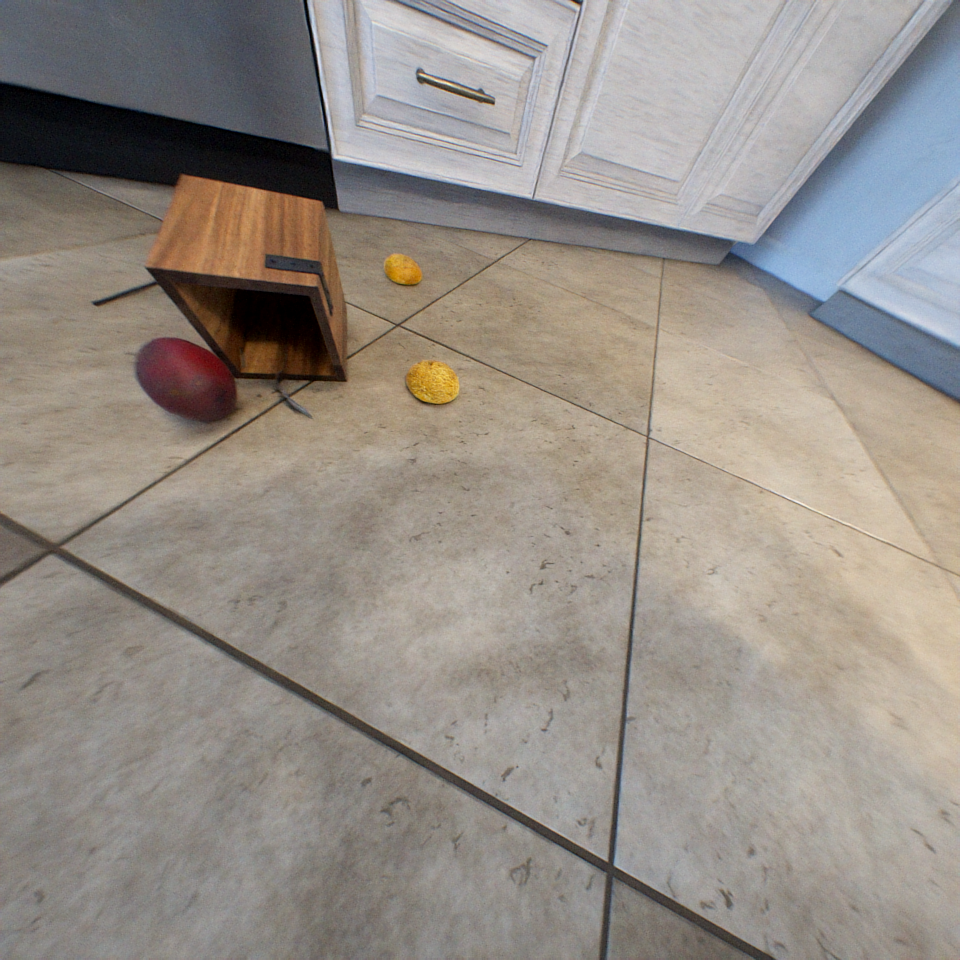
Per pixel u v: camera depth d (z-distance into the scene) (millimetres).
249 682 187
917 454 584
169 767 160
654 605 276
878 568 369
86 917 131
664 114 698
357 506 272
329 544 247
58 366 292
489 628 235
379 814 166
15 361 285
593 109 648
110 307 354
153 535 223
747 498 395
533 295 646
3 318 312
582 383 477
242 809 157
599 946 156
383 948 142
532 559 278
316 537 248
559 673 227
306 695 190
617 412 449
